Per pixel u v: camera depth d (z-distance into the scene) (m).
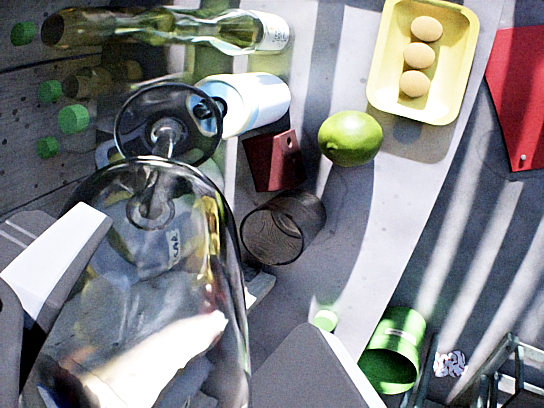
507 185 1.219
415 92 0.403
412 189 0.488
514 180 1.199
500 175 1.212
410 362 1.615
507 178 1.206
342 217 0.549
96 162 0.668
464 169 1.257
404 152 0.466
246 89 0.382
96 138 0.637
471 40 0.343
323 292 0.631
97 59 0.537
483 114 1.124
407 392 1.644
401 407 1.572
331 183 0.528
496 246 1.353
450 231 1.400
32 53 0.416
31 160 0.530
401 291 1.621
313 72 0.450
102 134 0.627
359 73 0.430
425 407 1.820
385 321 1.582
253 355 0.779
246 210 0.603
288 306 0.675
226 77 0.374
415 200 0.494
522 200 1.222
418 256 1.508
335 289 0.619
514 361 1.572
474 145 1.196
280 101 0.445
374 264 0.569
